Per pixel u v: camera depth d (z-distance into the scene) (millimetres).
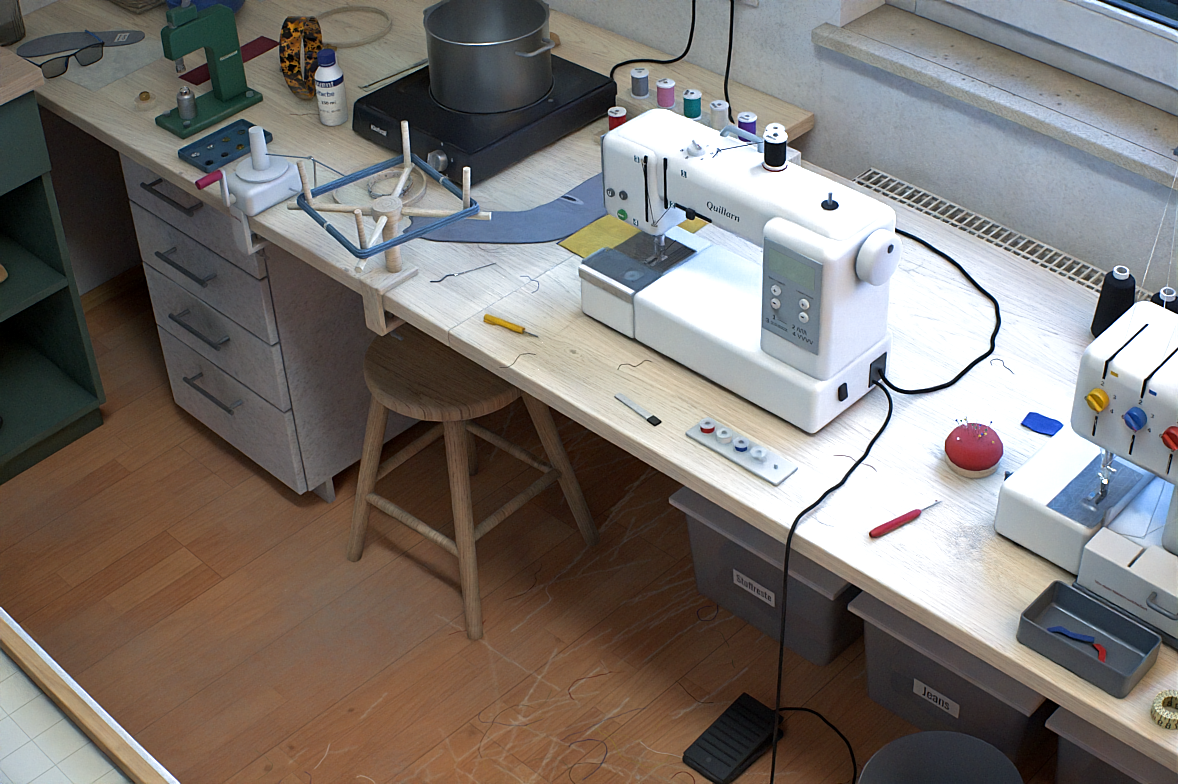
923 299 2402
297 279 2920
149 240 3110
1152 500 1960
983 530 2029
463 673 2888
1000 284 2425
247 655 2935
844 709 2787
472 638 2944
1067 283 2422
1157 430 1808
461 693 2852
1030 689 2508
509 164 2710
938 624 1931
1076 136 2417
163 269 3126
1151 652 1806
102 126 2911
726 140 2195
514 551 3118
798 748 2727
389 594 3043
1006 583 1958
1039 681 1849
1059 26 2508
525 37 2673
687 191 2169
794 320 2104
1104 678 1806
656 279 2323
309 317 2982
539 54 2717
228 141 2833
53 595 3063
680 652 2906
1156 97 2462
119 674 2905
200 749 2768
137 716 2827
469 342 2365
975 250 2495
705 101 2870
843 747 2723
